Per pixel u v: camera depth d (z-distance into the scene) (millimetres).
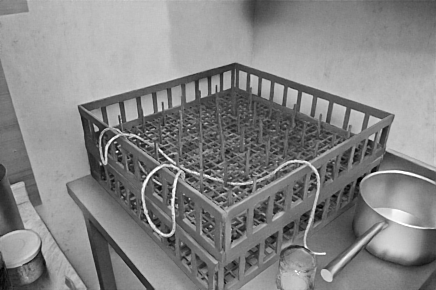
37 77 797
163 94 1029
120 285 1216
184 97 1040
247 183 708
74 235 1019
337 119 1030
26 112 810
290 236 761
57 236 985
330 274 546
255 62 1202
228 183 730
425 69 810
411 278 667
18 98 788
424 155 874
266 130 933
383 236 682
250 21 1138
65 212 972
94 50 856
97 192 892
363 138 736
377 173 784
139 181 717
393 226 659
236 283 635
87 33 830
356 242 601
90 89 886
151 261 705
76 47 827
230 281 653
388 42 854
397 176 790
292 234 710
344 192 874
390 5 823
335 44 960
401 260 684
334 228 781
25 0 374
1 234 680
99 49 862
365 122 854
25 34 750
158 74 994
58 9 772
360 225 730
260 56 1176
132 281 1246
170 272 682
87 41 837
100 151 765
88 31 830
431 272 678
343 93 989
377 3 843
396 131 909
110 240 775
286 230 763
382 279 666
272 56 1138
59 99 847
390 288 649
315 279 667
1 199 664
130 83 949
